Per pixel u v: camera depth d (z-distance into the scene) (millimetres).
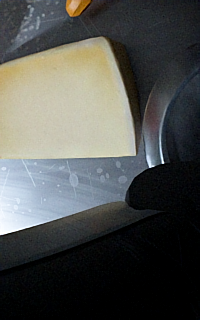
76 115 202
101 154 195
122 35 226
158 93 119
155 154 117
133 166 229
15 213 269
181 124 113
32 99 225
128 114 176
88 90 191
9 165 269
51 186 255
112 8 227
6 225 274
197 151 110
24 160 263
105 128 189
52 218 257
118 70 174
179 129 113
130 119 176
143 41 220
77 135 205
